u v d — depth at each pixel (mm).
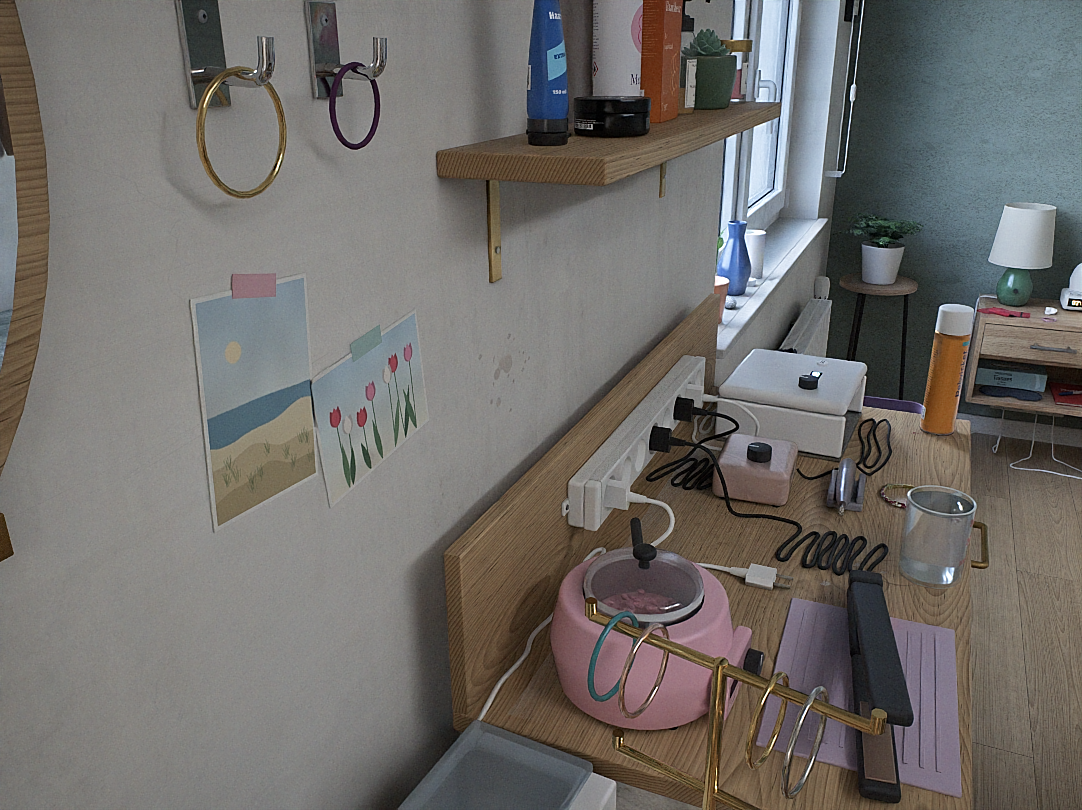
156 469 514
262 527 608
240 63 529
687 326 1381
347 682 735
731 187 2401
